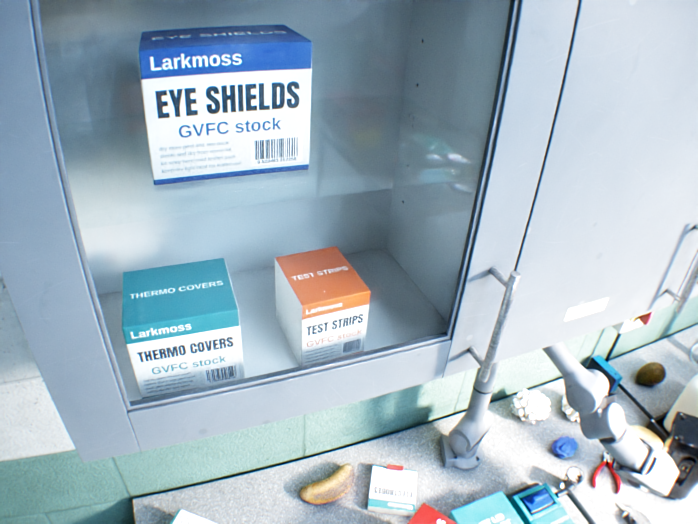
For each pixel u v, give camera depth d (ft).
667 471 2.920
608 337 4.871
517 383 4.642
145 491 3.613
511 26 1.386
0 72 0.976
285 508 3.588
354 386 2.001
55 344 1.407
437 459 4.016
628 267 2.288
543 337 2.323
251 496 3.654
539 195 1.788
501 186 1.697
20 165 1.105
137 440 1.747
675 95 1.773
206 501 3.585
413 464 3.970
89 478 3.328
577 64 1.526
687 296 2.440
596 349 4.907
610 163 1.839
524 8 1.351
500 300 2.038
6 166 1.092
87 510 3.518
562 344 3.011
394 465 3.826
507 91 1.492
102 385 1.553
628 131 1.781
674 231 2.289
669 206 2.155
